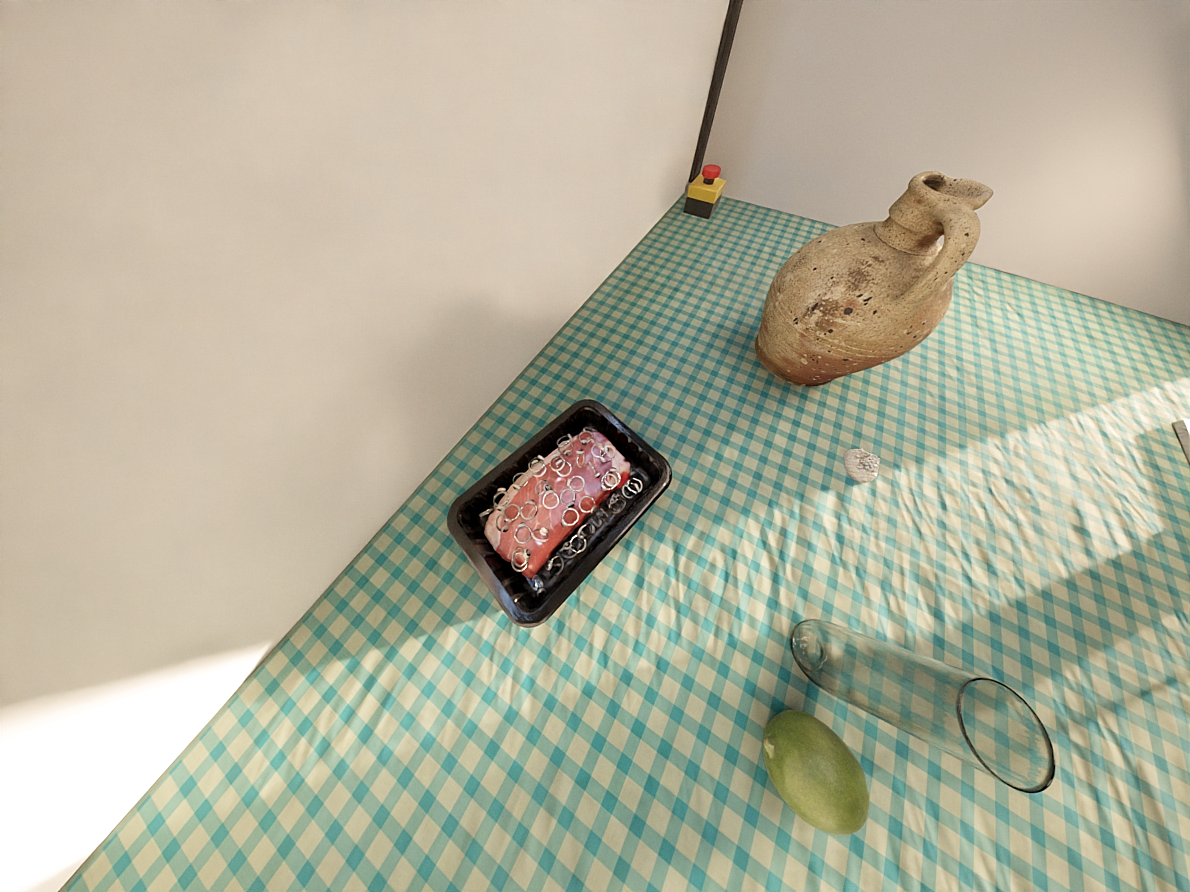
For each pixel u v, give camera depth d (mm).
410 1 149
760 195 630
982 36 367
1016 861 195
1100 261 456
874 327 275
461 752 229
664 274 526
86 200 101
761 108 526
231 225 133
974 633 262
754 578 287
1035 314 469
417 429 295
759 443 359
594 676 252
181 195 118
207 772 223
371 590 286
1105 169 392
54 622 140
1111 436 358
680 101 455
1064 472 336
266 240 145
